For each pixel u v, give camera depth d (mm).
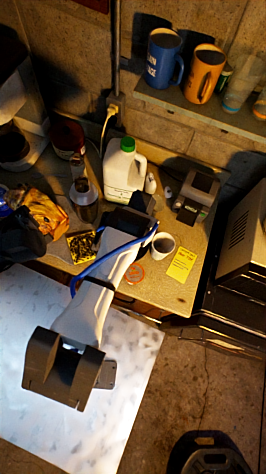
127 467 1322
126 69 723
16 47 681
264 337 864
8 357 645
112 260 344
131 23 619
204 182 841
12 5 687
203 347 1602
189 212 878
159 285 812
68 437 597
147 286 806
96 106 880
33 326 680
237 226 852
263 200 743
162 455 1359
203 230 916
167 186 936
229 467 1379
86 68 764
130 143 704
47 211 717
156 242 826
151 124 868
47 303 708
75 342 284
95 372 259
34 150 912
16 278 725
